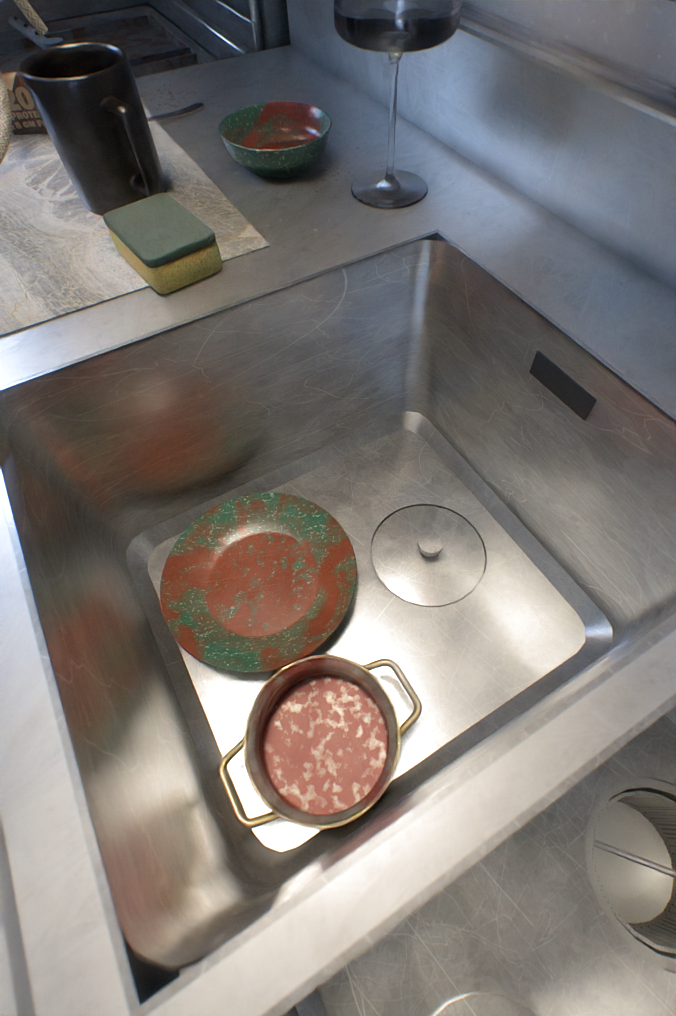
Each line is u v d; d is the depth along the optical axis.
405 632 0.514
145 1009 0.186
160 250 0.394
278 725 0.467
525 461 0.505
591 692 0.243
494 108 0.481
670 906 0.459
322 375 0.528
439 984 0.370
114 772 0.263
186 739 0.426
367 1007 0.364
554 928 0.386
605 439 0.398
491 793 0.221
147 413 0.446
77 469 0.448
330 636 0.513
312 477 0.621
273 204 0.495
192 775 0.392
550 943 0.382
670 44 0.357
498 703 0.475
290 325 0.456
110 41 0.992
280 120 0.552
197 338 0.415
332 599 0.511
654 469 0.369
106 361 0.388
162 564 0.560
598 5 0.385
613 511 0.427
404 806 0.277
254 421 0.526
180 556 0.535
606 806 0.441
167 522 0.574
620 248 0.434
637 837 0.491
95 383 0.397
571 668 0.483
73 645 0.294
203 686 0.488
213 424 0.498
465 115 0.515
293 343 0.474
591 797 0.433
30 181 0.525
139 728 0.331
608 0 0.378
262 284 0.424
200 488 0.562
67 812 0.220
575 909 0.392
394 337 0.542
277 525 0.569
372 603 0.531
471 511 0.591
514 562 0.554
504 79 0.458
